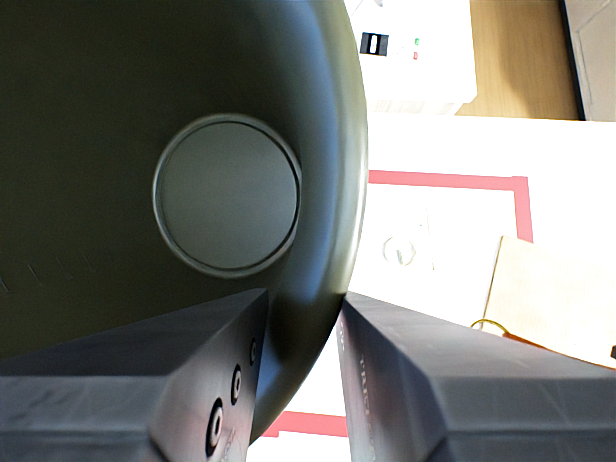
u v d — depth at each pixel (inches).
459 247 20.07
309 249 3.94
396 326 2.09
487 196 20.87
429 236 14.86
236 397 2.35
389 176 21.43
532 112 57.38
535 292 19.06
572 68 58.82
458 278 19.58
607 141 21.59
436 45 26.14
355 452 2.71
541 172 21.17
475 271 19.66
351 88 3.37
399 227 20.52
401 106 27.13
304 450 17.49
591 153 21.41
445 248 20.08
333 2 3.34
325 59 3.44
